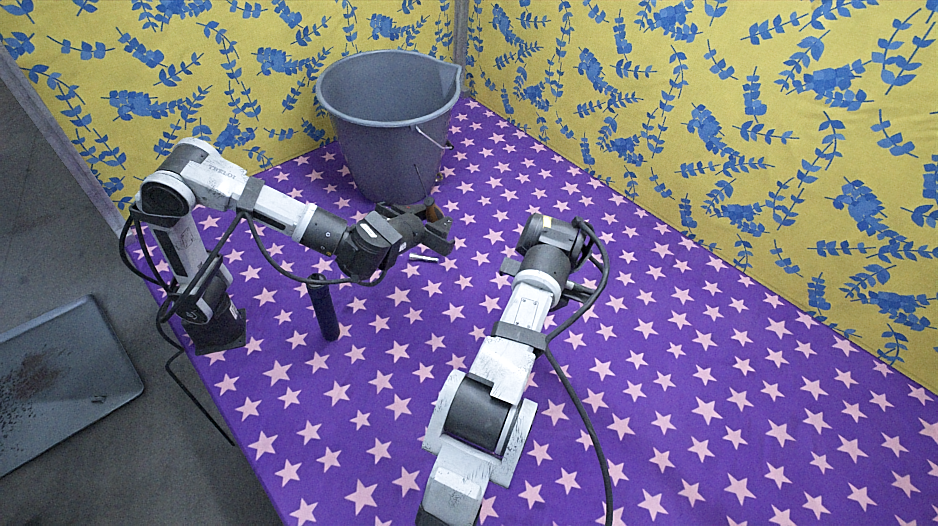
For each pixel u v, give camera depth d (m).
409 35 1.310
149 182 0.590
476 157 1.333
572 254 0.596
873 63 0.756
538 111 1.339
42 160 2.549
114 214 1.049
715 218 1.085
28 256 2.136
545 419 0.857
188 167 0.608
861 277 0.917
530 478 0.791
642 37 1.013
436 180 1.195
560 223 0.610
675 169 1.102
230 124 1.128
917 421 0.884
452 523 0.456
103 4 0.849
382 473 0.788
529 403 0.469
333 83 1.095
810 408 0.891
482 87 1.468
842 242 0.912
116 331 1.911
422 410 0.859
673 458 0.822
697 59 0.950
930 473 0.825
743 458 0.827
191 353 0.914
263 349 0.925
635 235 1.161
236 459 1.615
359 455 0.805
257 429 0.826
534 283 0.552
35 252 2.152
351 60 1.116
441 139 1.075
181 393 1.756
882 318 0.925
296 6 1.066
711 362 0.944
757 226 1.021
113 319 1.945
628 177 1.213
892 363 0.951
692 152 1.051
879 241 0.866
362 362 0.915
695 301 1.039
